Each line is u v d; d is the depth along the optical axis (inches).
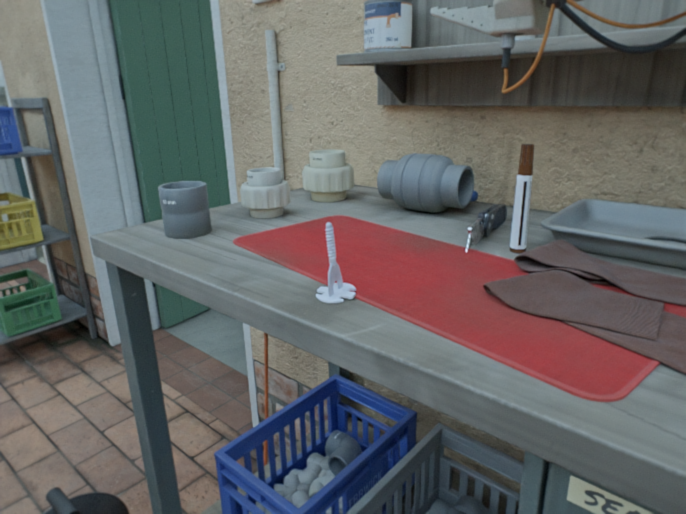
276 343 50.92
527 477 12.23
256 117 43.86
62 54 68.83
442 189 27.05
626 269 19.26
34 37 71.01
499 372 12.77
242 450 32.86
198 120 85.92
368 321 15.71
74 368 76.54
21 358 80.02
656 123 24.37
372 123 35.68
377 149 35.99
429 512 30.01
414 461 31.06
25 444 60.26
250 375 55.97
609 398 11.48
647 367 12.69
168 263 21.47
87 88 72.09
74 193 76.45
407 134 33.97
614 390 11.78
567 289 17.02
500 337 14.35
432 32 30.06
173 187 26.01
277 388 53.09
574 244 21.52
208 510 35.49
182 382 72.13
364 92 35.44
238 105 45.07
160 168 81.50
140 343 27.63
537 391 11.95
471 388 12.20
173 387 70.97
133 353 27.43
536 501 12.24
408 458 30.65
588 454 10.58
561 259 19.50
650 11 22.80
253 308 17.60
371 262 20.73
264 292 18.15
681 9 22.06
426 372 13.01
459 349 13.92
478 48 24.27
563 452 10.96
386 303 16.78
